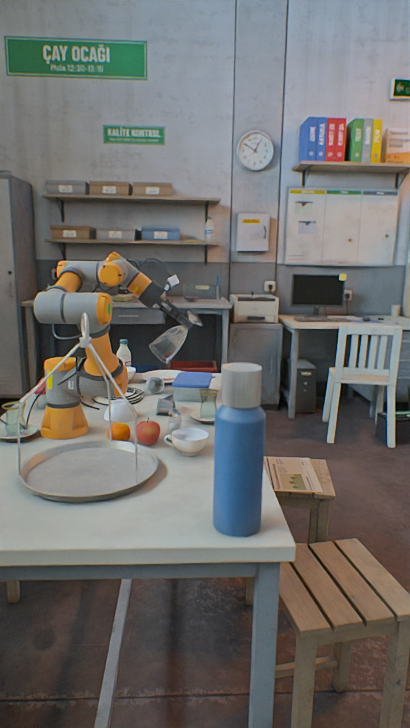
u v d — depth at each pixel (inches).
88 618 66.68
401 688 45.18
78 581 74.27
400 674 44.79
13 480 42.31
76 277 51.12
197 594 71.79
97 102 154.43
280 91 156.27
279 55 154.10
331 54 154.74
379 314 172.76
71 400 52.33
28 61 151.05
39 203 159.82
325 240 165.96
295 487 66.02
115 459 46.75
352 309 171.93
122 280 53.30
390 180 163.52
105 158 157.94
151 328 169.99
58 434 51.81
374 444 131.87
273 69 154.85
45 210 160.35
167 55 152.61
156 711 53.14
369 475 112.68
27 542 33.16
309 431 141.15
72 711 52.99
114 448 49.27
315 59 154.82
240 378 32.16
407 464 119.14
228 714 52.92
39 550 32.47
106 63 152.18
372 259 168.03
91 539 33.63
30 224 157.10
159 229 154.55
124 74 153.06
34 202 159.68
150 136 157.09
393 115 159.35
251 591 69.22
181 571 34.34
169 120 156.49
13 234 143.27
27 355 154.69
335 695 55.44
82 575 34.04
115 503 38.61
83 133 156.09
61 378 51.37
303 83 156.10
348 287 170.27
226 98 155.95
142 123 156.30
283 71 155.10
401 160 157.17
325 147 149.50
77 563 32.79
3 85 152.18
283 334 169.85
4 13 148.16
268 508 38.20
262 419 33.08
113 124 155.96
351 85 156.89
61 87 153.06
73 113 154.76
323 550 51.84
